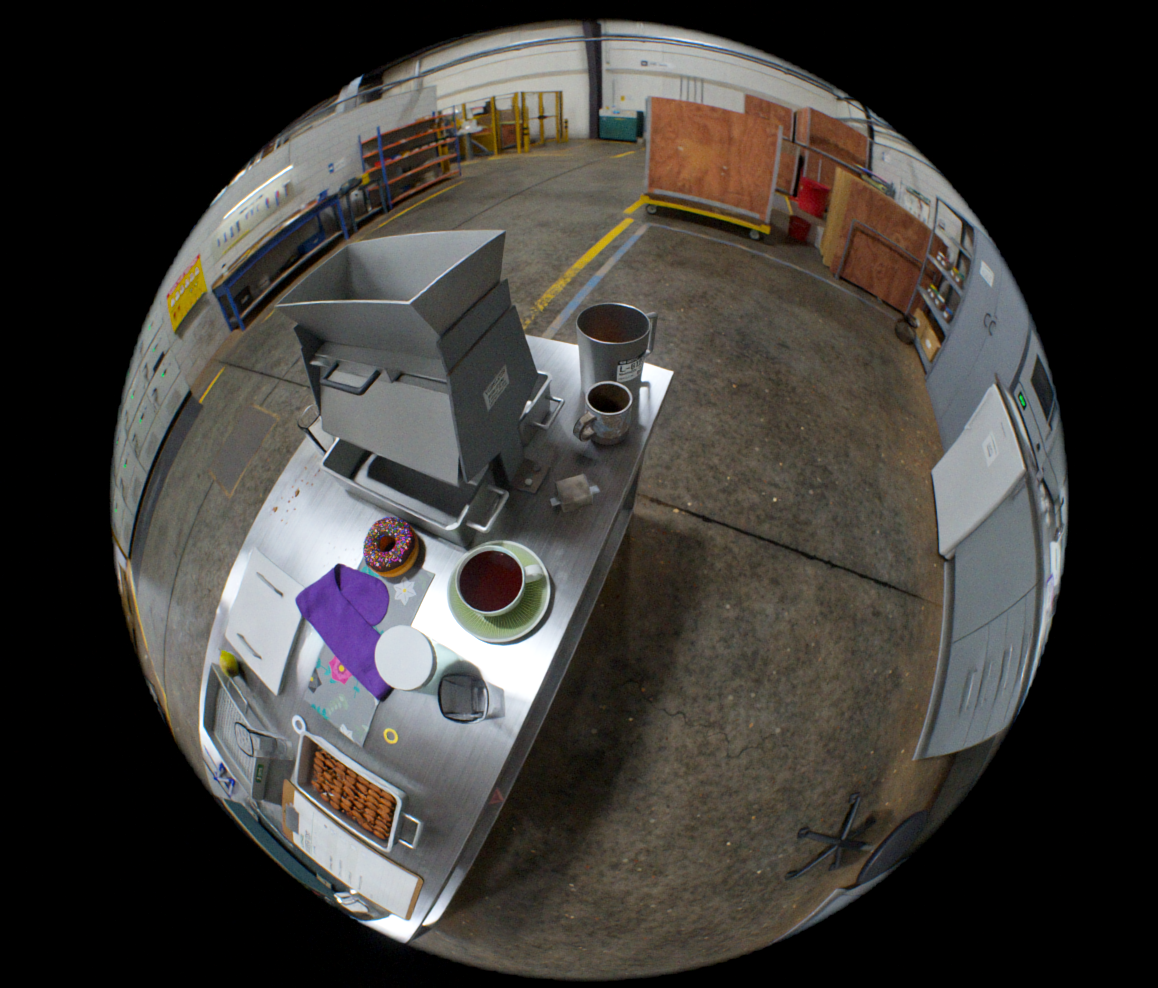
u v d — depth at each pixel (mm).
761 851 823
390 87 4382
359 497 686
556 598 597
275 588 546
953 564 1262
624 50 3648
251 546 626
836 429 1754
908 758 889
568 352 868
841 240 2374
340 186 3059
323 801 358
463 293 383
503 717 504
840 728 1058
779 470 1624
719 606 1340
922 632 1199
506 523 659
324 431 601
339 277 481
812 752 1027
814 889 581
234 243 1918
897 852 270
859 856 626
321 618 560
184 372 2148
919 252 1843
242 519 1507
